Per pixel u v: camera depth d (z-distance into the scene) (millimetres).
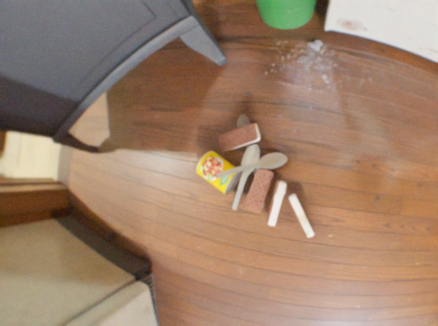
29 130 240
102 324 203
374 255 518
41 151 567
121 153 549
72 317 168
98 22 200
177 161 542
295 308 513
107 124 557
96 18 189
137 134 551
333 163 534
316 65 549
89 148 497
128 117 555
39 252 240
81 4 145
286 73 549
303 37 555
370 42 552
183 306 517
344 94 543
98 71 303
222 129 544
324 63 549
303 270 520
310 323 509
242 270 522
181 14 317
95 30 209
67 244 350
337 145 536
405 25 404
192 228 531
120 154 549
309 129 540
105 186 544
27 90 171
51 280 201
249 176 536
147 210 536
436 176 526
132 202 539
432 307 499
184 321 513
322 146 537
